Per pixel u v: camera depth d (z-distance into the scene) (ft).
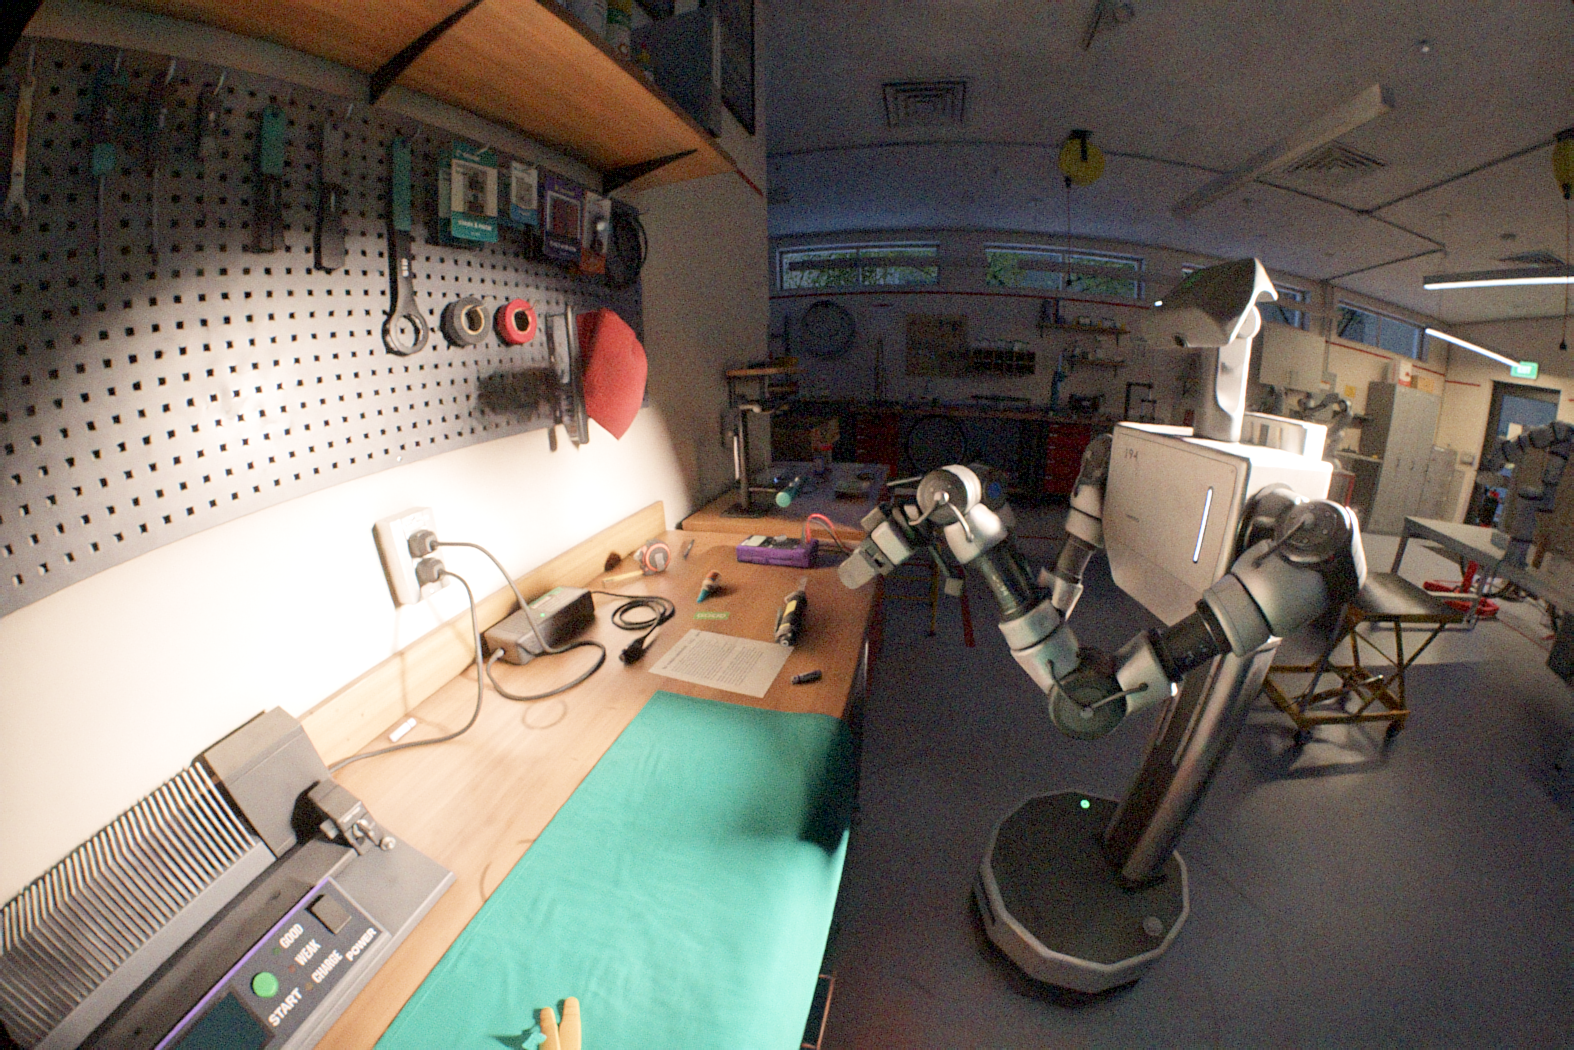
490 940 0.890
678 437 4.301
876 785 4.962
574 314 2.429
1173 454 1.804
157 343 0.645
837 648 2.304
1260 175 4.673
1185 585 1.766
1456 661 4.775
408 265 1.477
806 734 1.718
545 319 2.426
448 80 1.294
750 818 1.364
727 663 2.195
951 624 8.245
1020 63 5.661
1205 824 3.765
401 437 1.653
